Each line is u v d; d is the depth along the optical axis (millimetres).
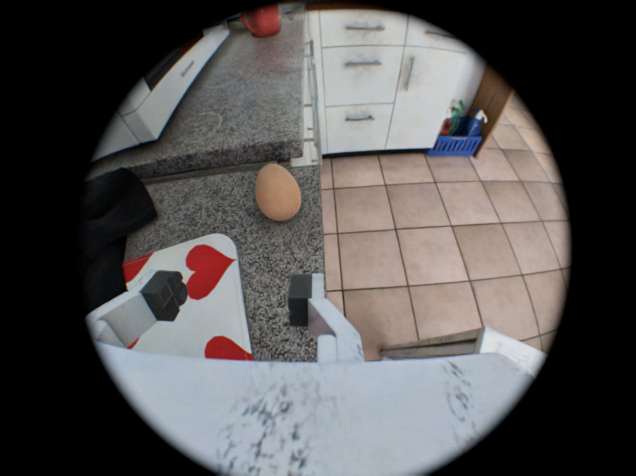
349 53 885
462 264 1121
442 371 51
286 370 51
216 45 403
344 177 1440
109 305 72
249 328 181
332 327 71
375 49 868
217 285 195
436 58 885
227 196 248
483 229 1206
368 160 1497
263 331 180
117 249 224
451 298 1047
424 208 1293
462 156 1476
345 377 50
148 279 87
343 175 1448
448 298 1048
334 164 1499
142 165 266
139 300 80
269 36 448
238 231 225
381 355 958
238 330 176
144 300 82
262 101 301
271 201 191
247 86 328
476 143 1371
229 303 187
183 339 175
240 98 311
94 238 200
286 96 303
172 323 181
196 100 324
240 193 249
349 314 1048
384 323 1019
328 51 875
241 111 293
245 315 185
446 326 991
